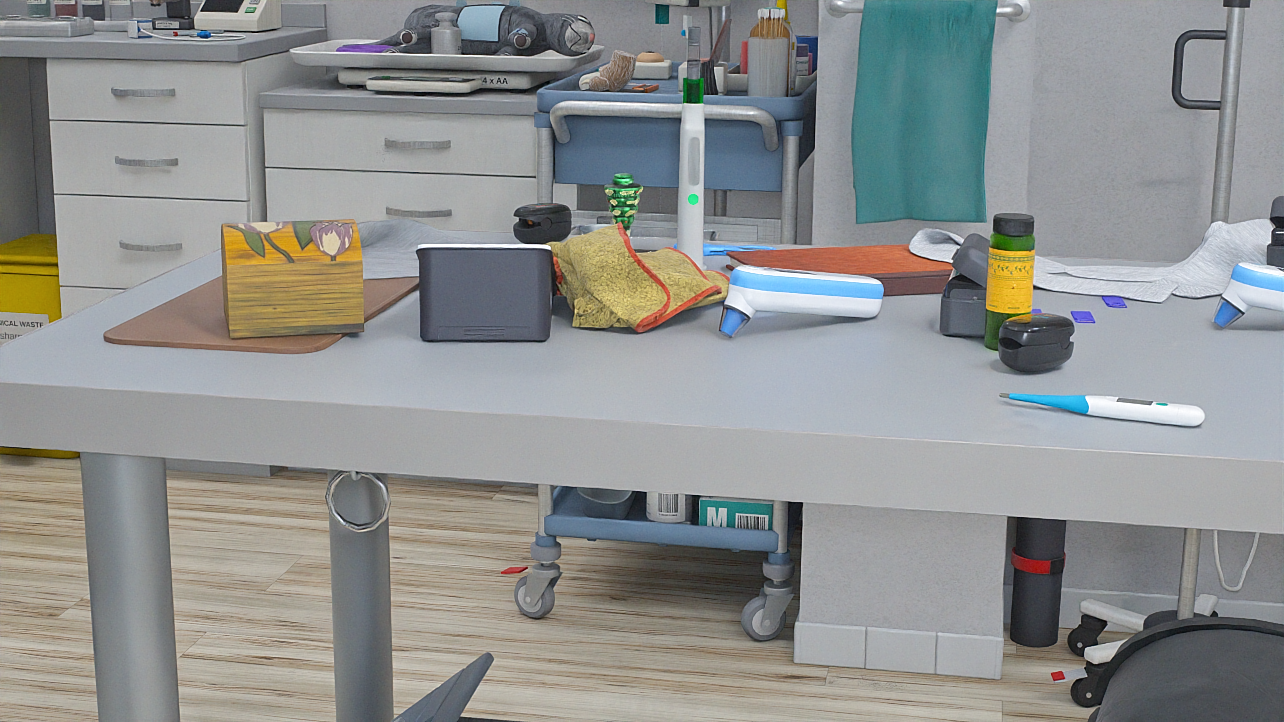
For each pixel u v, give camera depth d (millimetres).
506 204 3605
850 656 2913
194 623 3067
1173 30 2838
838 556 2885
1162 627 1723
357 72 3705
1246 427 1180
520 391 1249
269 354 1342
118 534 1320
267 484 3801
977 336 1412
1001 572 2841
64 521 3559
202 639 3002
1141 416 1185
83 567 3316
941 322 1419
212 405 1231
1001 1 2645
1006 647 3006
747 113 2761
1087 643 2947
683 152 1628
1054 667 2927
